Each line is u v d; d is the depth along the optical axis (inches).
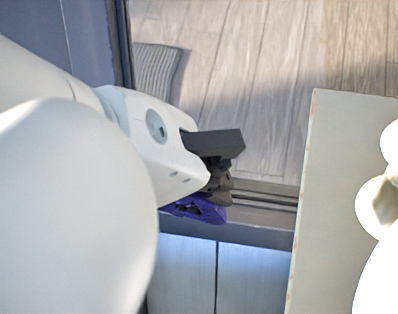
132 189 9.96
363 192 27.14
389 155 28.42
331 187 27.74
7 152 8.09
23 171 8.01
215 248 43.36
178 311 49.55
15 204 7.63
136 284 9.31
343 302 24.63
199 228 40.66
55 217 7.97
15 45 13.29
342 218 26.83
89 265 8.15
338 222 26.71
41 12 32.19
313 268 25.47
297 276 25.27
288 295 24.84
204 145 17.92
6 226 7.40
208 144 17.98
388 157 28.45
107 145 9.90
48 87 13.45
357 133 29.50
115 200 9.34
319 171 28.24
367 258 25.74
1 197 7.57
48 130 8.99
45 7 31.94
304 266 25.52
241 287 45.89
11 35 33.50
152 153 16.09
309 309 24.46
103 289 8.29
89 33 31.63
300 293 24.84
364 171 28.24
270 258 43.04
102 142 9.83
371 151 28.89
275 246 40.64
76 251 8.02
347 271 25.40
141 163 10.75
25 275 7.29
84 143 9.41
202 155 18.23
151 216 10.36
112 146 10.01
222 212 21.52
